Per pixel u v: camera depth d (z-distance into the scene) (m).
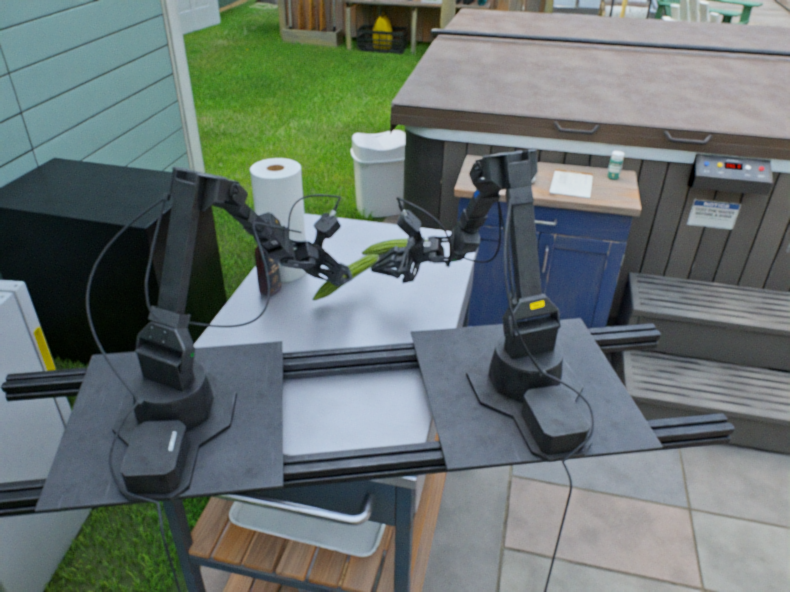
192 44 7.210
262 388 1.240
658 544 2.051
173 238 1.070
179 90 3.698
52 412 1.873
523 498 2.193
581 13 9.490
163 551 1.983
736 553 2.029
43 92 2.699
